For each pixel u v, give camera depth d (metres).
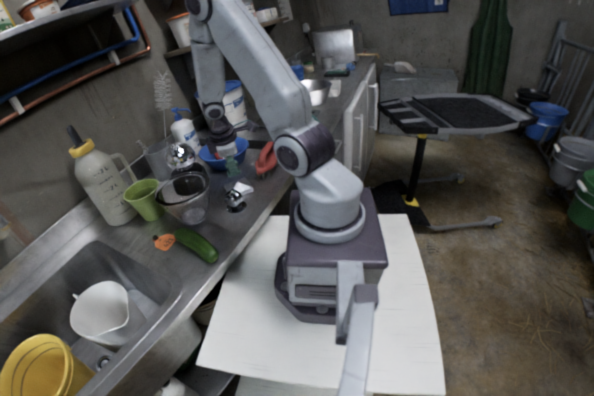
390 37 1.763
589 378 0.356
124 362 0.490
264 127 1.036
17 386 0.635
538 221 0.872
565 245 0.697
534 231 0.856
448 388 0.671
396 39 1.736
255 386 1.046
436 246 1.157
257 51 0.316
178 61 1.071
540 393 0.442
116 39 0.846
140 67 0.952
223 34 0.341
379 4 1.612
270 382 1.036
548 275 0.683
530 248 0.819
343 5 1.836
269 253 0.682
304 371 0.426
